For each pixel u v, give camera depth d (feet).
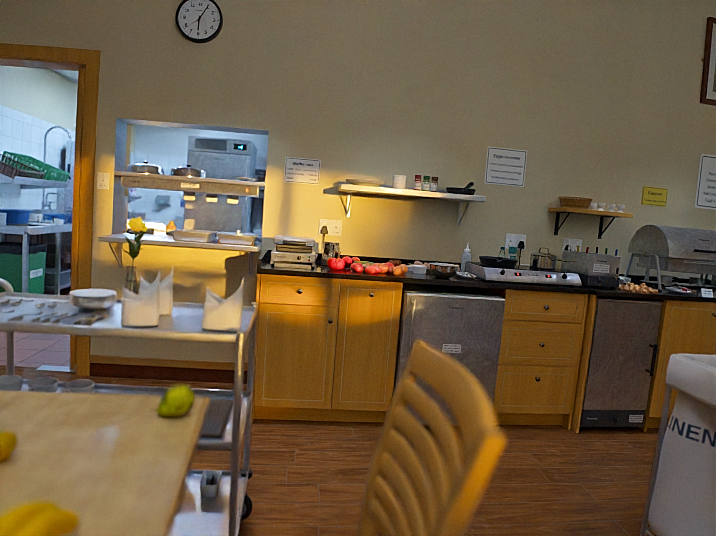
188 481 5.954
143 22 10.240
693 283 10.961
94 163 10.390
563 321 9.687
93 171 10.392
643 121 11.775
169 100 10.473
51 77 19.096
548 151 11.569
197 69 10.473
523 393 9.748
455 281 9.240
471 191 10.696
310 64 10.737
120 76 10.302
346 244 11.242
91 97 10.228
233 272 11.013
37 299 5.656
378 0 10.758
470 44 11.094
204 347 11.110
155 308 4.874
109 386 5.895
